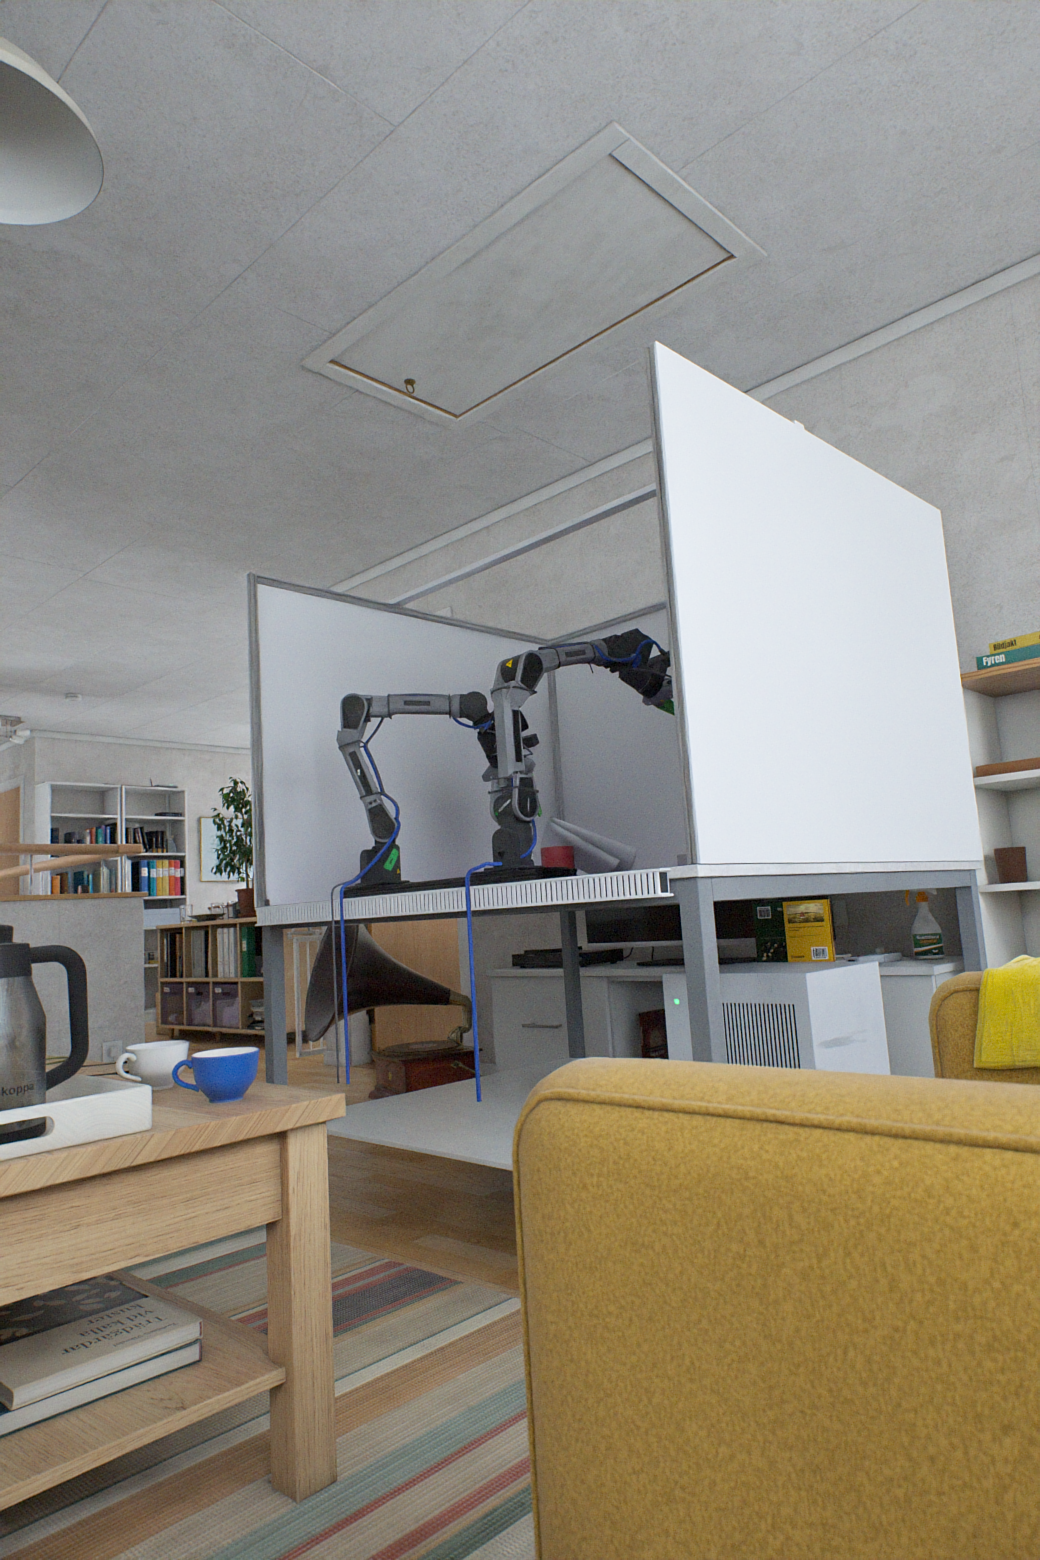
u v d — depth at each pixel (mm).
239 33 2005
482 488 4164
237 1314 1807
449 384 3344
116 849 4305
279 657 2622
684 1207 518
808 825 1778
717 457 1729
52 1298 1389
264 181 2397
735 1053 2106
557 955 3539
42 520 4218
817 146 2398
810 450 1990
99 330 2937
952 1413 419
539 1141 598
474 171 2405
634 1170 543
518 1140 623
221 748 9472
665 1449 519
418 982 3955
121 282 2731
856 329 3176
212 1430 1391
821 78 2203
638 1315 535
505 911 1845
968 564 2954
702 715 1586
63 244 2572
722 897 1583
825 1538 460
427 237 2624
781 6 2022
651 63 2134
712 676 1622
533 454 3887
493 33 2039
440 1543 1109
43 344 2990
